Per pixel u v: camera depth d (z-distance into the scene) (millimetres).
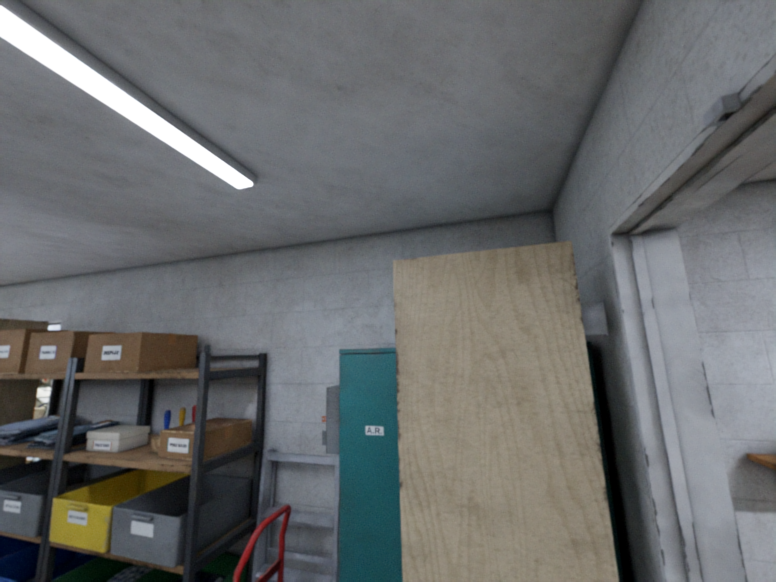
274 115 923
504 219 1656
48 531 1614
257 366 1941
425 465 942
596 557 791
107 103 805
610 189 871
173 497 1763
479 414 922
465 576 865
